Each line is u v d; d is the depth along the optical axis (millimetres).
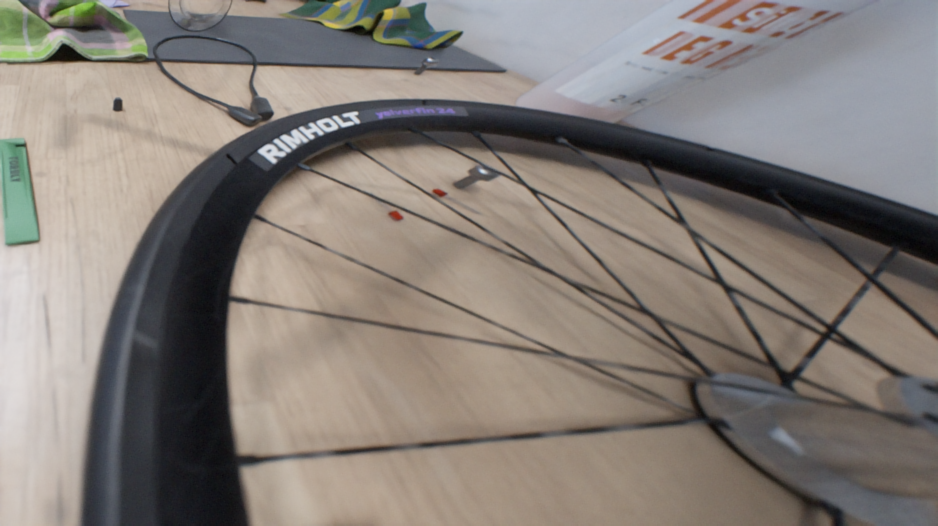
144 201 196
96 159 221
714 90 297
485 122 247
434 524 104
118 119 259
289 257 175
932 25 220
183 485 81
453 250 189
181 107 281
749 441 123
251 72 348
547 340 153
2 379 123
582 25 371
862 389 149
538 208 224
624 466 120
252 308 152
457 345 148
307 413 123
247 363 134
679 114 315
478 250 191
